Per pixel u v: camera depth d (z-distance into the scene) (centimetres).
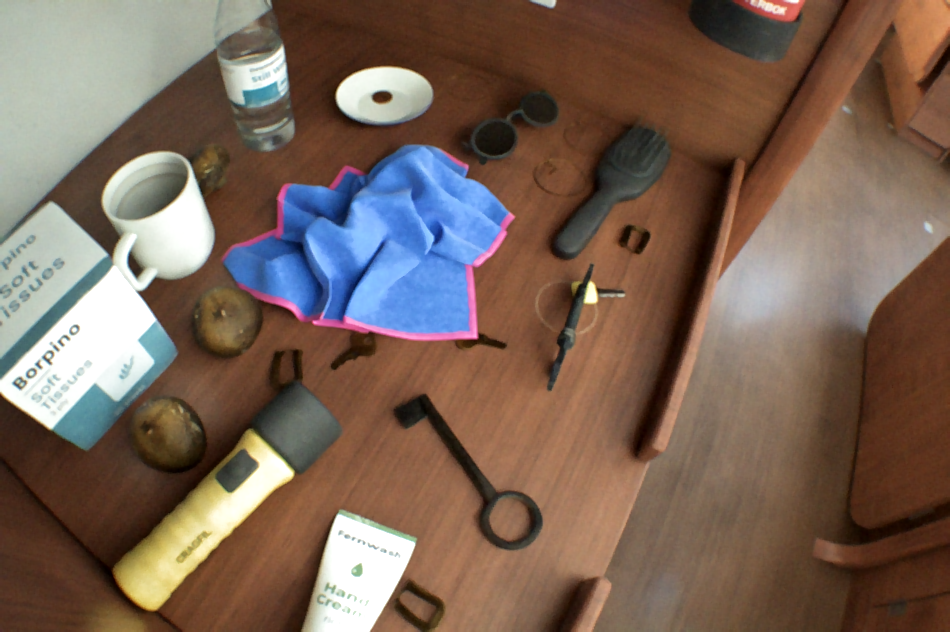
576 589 35.0
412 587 33.9
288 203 49.8
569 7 53.6
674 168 58.8
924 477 97.2
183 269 44.4
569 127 60.7
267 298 43.6
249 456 33.6
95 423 36.0
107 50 51.5
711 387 141.4
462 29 62.3
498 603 34.2
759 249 170.6
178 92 60.1
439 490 38.2
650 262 51.0
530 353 44.8
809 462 130.8
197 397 40.2
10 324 28.4
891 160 214.0
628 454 40.7
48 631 17.0
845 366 148.5
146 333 37.0
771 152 52.9
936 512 94.4
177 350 42.1
